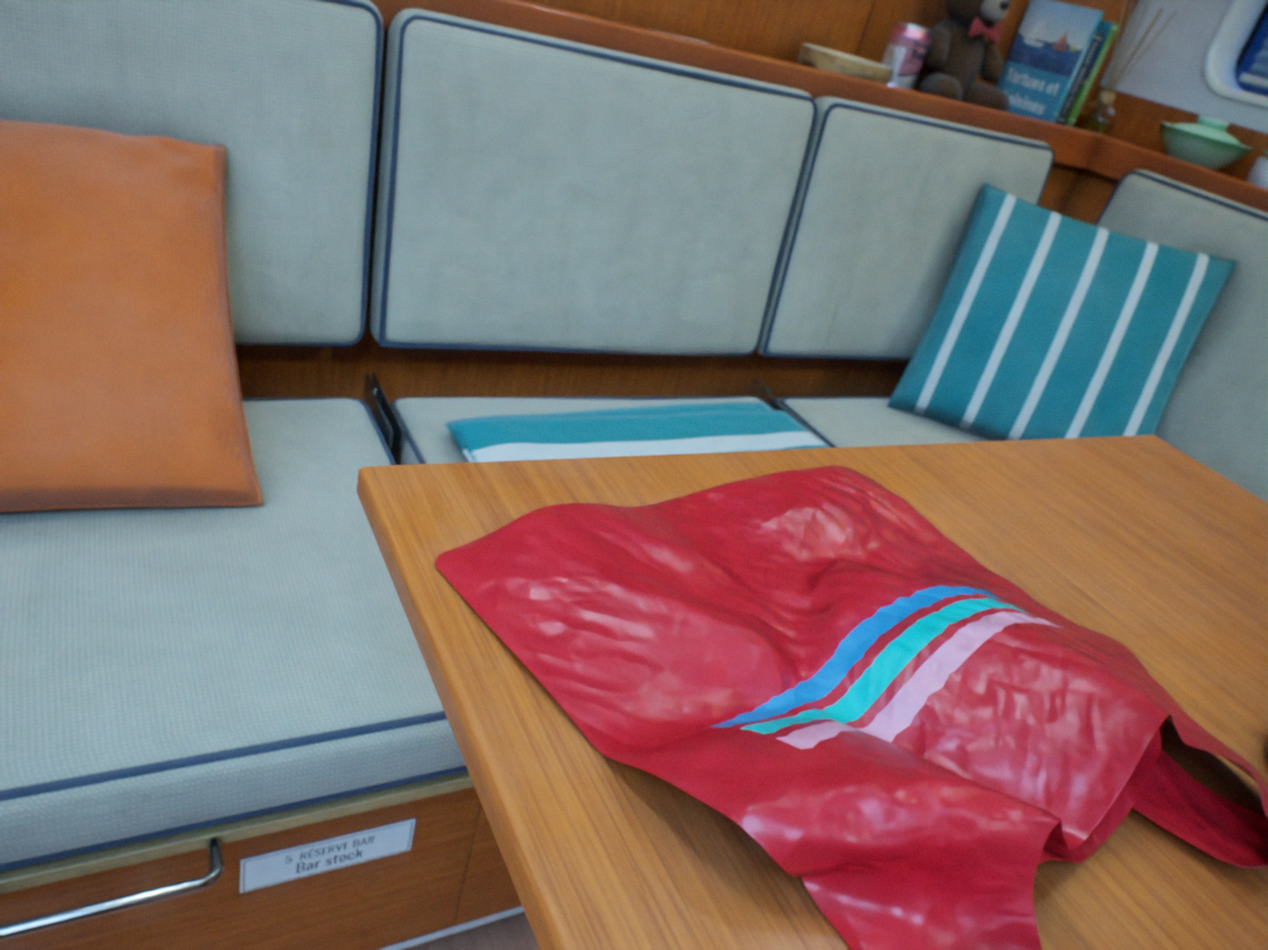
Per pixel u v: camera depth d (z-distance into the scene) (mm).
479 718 360
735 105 1224
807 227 1373
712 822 343
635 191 1210
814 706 406
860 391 1766
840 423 1403
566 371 1431
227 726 658
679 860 325
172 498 831
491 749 348
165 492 821
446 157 1078
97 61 882
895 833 314
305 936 869
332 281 1081
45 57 862
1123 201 1556
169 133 935
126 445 788
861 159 1356
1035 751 384
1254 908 371
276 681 701
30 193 799
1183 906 363
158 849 663
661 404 1314
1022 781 380
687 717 384
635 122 1168
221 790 653
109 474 789
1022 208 1457
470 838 900
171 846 667
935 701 407
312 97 982
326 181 1028
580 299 1243
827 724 374
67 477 773
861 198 1388
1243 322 1389
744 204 1298
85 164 832
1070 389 1390
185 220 870
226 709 669
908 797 319
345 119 1008
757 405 1318
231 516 855
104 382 781
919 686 412
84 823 614
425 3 1032
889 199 1417
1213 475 802
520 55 1062
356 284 1100
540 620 408
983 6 1481
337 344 1128
